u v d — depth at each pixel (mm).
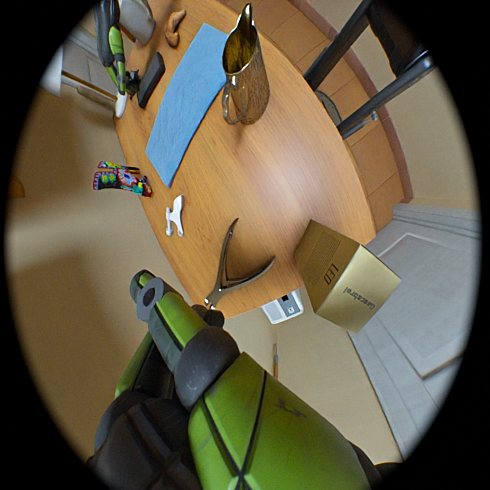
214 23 97
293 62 518
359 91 424
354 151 576
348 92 460
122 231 215
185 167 199
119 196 230
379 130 450
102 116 212
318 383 310
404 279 311
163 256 301
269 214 175
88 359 77
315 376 339
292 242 174
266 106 129
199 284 274
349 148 586
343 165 119
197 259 251
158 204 251
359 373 231
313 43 413
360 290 59
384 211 583
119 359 116
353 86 430
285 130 133
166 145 189
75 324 80
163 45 127
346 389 227
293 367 436
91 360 80
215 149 172
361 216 126
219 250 224
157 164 207
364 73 336
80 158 141
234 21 90
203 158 183
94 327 103
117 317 144
